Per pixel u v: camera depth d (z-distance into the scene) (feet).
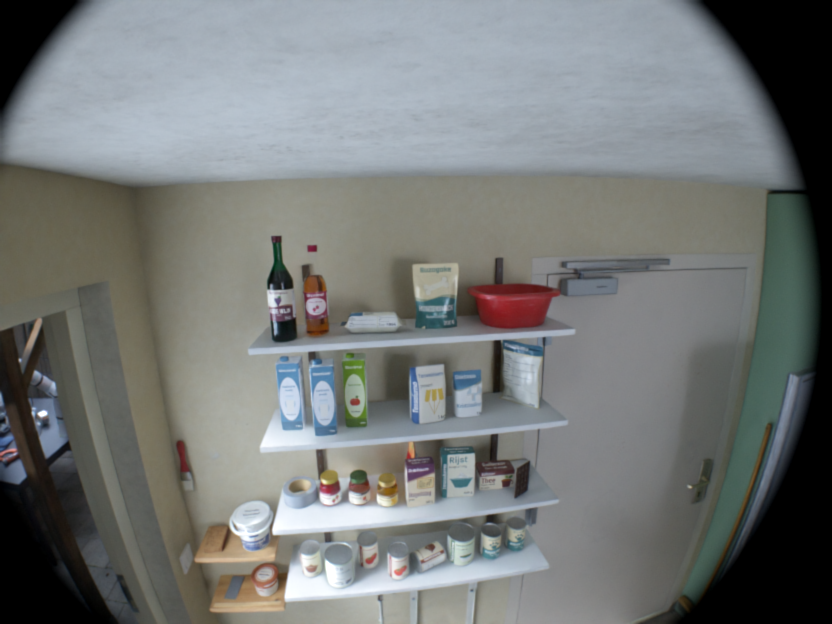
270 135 2.174
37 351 5.252
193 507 4.445
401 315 4.287
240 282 4.031
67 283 2.698
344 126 2.068
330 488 3.974
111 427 3.500
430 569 4.220
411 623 5.145
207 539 4.183
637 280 4.531
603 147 2.648
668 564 5.599
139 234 3.824
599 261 4.325
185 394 4.181
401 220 4.096
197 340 4.091
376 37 1.090
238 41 1.054
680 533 5.476
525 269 4.344
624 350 4.686
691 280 4.625
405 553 4.082
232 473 4.416
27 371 4.994
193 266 3.945
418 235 4.145
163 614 3.942
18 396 4.677
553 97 1.629
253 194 3.885
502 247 4.268
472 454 4.027
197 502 4.440
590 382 4.711
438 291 3.738
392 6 0.922
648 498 5.212
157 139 2.044
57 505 5.127
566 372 4.645
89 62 1.027
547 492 4.092
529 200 4.204
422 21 1.002
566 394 4.702
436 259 4.212
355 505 4.040
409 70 1.347
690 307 4.694
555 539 5.136
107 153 2.220
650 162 3.183
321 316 3.570
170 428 4.233
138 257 3.797
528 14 0.952
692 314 4.718
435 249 4.190
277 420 4.007
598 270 4.366
